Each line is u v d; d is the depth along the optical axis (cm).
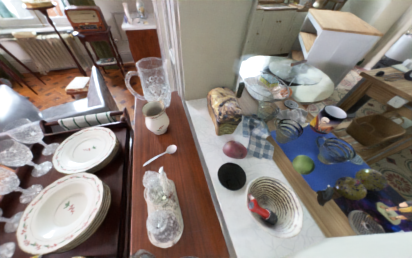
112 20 241.9
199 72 64.8
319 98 114.3
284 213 39.5
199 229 39.2
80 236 42.2
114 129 79.8
